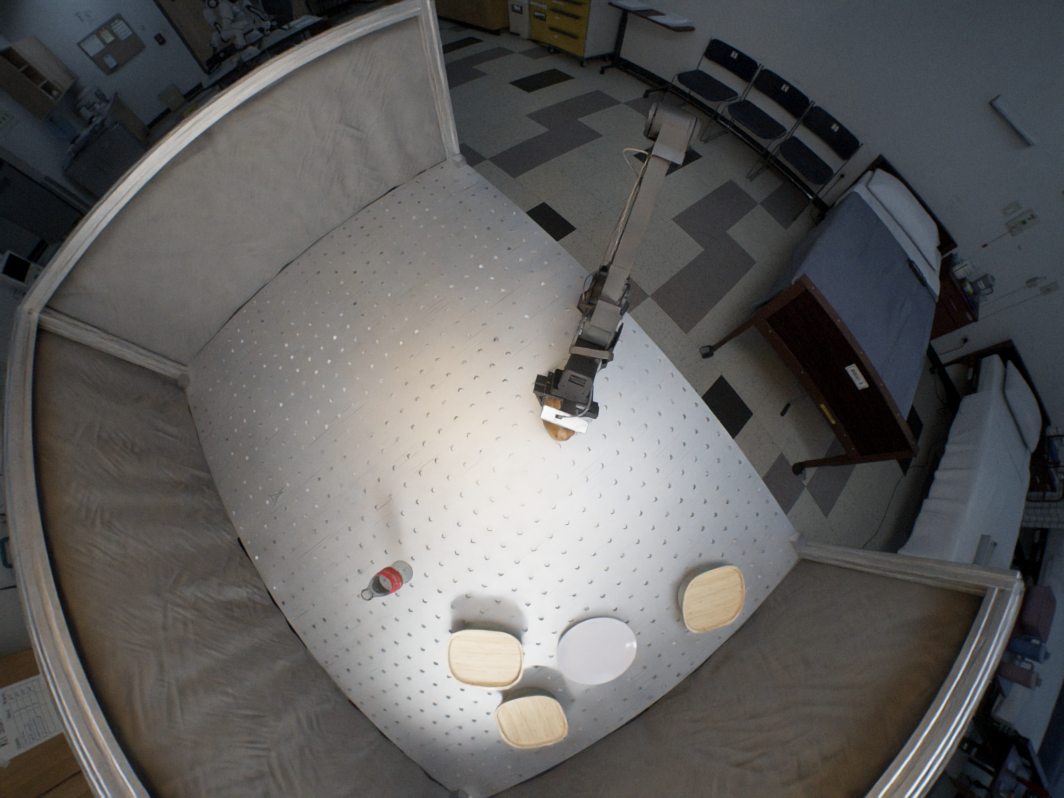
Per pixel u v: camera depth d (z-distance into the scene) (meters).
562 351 0.880
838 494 1.608
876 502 1.584
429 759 0.597
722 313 1.872
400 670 0.675
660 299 1.880
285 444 0.810
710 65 1.958
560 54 2.643
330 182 0.821
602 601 0.735
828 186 1.951
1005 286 0.992
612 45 2.386
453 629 0.712
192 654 0.362
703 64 1.998
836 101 1.377
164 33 1.924
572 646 0.698
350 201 0.937
